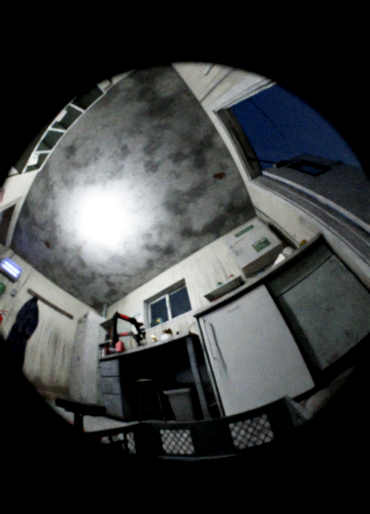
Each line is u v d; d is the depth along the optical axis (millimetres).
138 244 2188
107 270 2376
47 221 1491
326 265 759
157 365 1538
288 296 846
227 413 532
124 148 1259
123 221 1893
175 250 2403
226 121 1057
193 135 1313
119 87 707
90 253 2077
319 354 503
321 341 539
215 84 586
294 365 532
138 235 2090
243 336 827
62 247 1850
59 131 639
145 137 1230
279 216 1470
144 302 2514
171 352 1250
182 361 1434
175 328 1829
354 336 407
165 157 1456
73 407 298
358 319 435
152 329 2007
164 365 1498
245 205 2085
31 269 1811
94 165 1281
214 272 2049
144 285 2741
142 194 1714
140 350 1101
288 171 1220
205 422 311
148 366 1429
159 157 1442
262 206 1784
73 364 1619
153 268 2556
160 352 1204
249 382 612
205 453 216
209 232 2302
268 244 1539
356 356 367
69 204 1482
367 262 436
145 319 2269
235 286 1691
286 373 530
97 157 1227
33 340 1282
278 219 1541
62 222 1601
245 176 1617
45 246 1721
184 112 1086
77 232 1785
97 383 1429
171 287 2406
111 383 1004
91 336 2000
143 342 1940
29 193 1112
